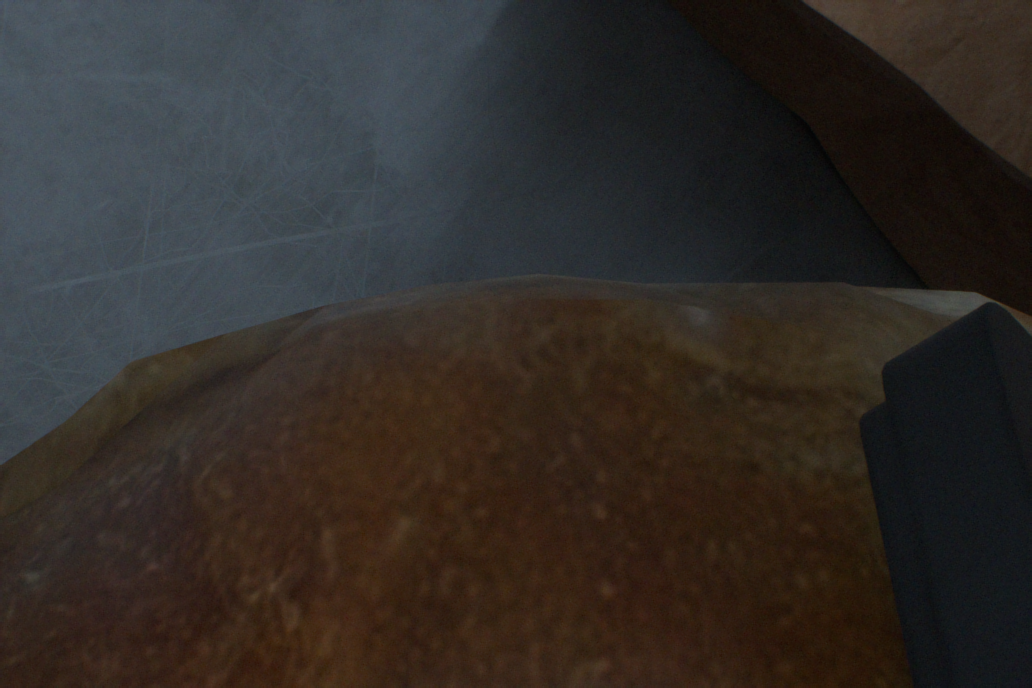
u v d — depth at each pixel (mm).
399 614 132
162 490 142
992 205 495
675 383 140
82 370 465
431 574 133
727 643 131
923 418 123
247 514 138
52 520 146
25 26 436
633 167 498
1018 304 526
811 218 520
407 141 475
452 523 134
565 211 495
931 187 502
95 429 152
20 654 139
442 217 484
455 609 132
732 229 513
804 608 133
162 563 139
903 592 119
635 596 132
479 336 141
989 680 111
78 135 448
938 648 115
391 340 142
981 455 119
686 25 490
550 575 132
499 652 131
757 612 132
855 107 494
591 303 142
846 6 404
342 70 464
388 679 131
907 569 119
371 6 462
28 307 456
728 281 517
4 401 461
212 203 463
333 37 461
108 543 142
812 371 141
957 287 529
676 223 507
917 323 148
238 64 455
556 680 130
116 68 446
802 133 511
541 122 485
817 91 491
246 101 459
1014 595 113
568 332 141
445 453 137
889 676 132
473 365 140
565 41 481
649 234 505
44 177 448
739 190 510
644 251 506
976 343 124
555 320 142
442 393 139
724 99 500
